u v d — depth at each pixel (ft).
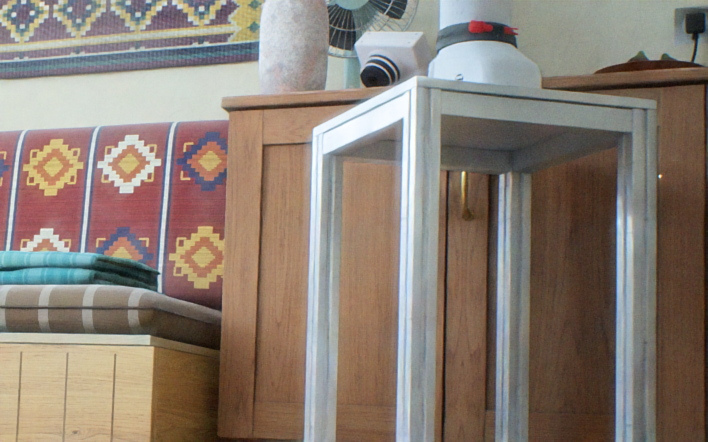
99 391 8.390
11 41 11.632
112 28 11.236
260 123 9.040
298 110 8.940
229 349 8.946
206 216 10.125
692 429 7.739
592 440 7.953
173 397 8.555
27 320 8.658
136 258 10.265
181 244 10.150
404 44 8.672
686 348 7.800
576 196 8.173
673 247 7.891
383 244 8.627
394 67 8.758
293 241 8.877
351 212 8.738
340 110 8.821
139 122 11.080
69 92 11.382
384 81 8.763
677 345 7.822
